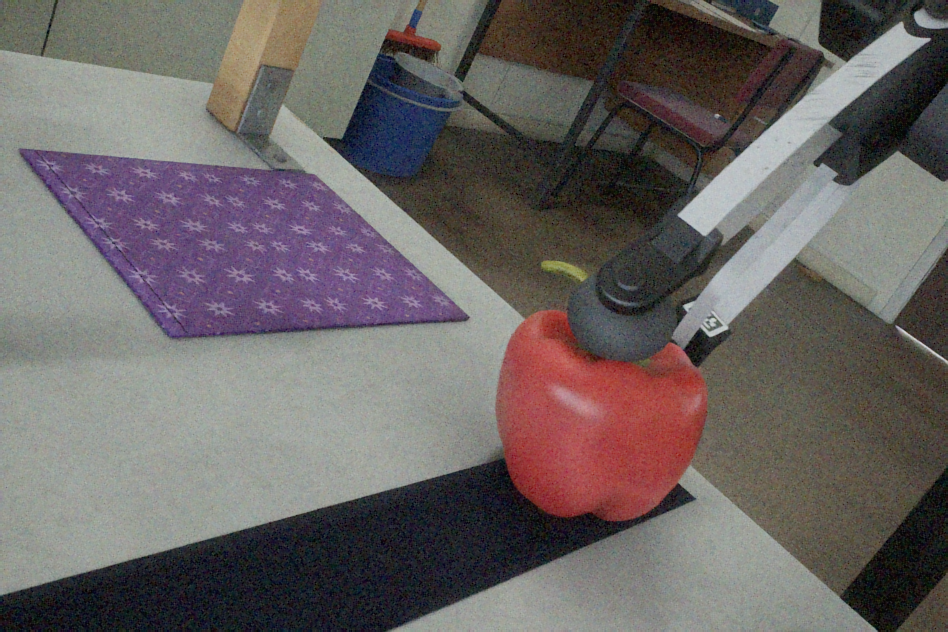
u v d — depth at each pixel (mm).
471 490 385
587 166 4064
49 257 394
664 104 3261
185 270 426
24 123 481
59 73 549
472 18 3432
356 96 2512
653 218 3839
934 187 3915
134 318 385
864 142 399
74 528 285
